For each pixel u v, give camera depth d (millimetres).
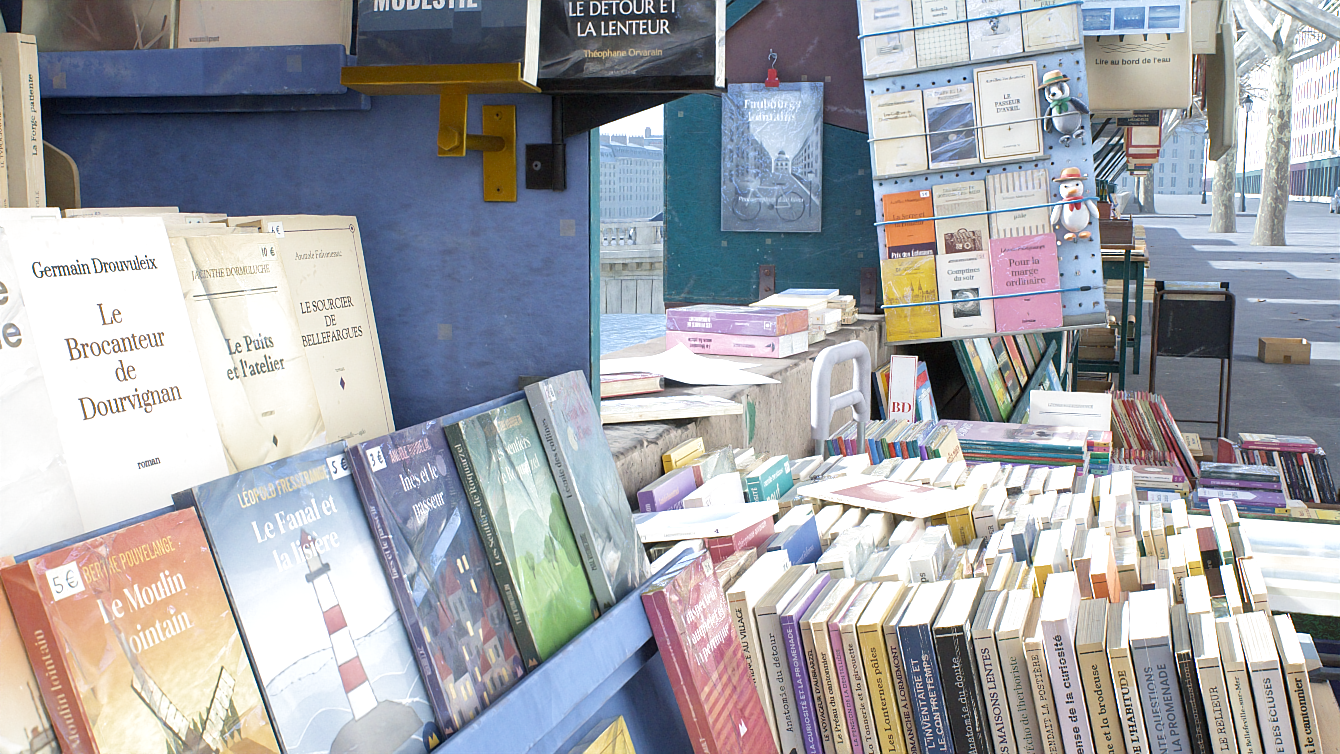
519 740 786
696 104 3333
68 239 756
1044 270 2951
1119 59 3234
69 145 1238
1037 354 4584
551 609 918
